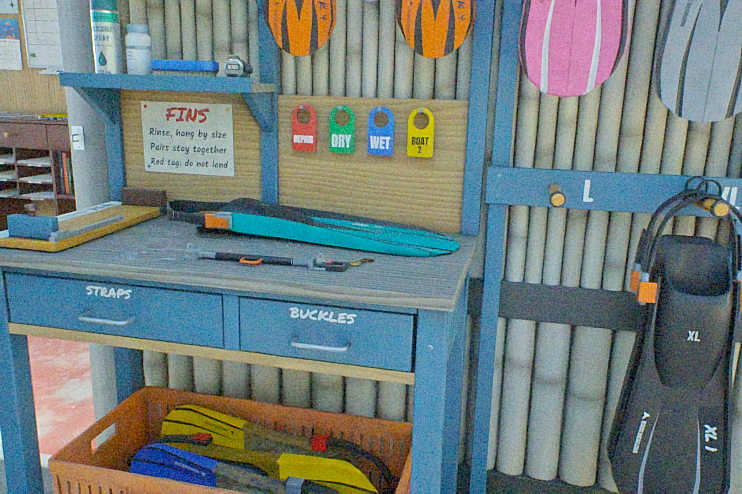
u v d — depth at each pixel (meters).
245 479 1.456
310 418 1.631
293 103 1.506
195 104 1.564
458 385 1.523
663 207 1.272
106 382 1.860
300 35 1.376
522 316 1.522
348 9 1.461
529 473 1.628
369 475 1.724
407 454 1.588
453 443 1.561
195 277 1.153
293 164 1.541
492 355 1.519
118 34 1.488
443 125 1.435
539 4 1.166
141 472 1.561
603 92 1.379
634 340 1.368
